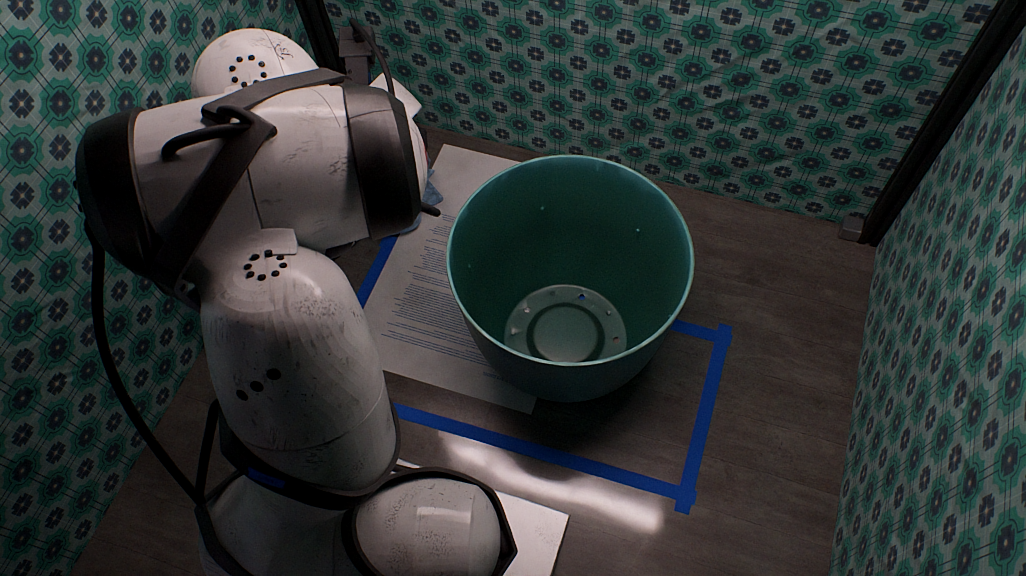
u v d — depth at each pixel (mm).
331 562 622
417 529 624
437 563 622
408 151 500
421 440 1079
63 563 994
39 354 862
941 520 683
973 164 860
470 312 1051
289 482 527
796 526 1006
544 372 897
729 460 1050
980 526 608
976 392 684
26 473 892
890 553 783
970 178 857
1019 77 796
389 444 573
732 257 1201
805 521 1008
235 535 616
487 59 1163
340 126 487
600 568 989
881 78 969
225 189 464
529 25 1080
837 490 1026
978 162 846
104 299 935
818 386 1096
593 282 1171
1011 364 632
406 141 500
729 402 1089
